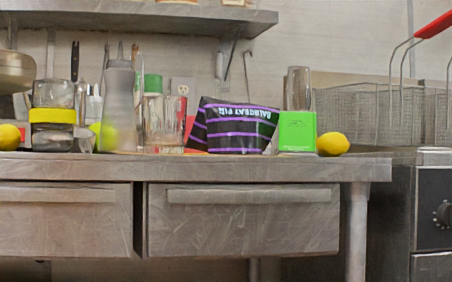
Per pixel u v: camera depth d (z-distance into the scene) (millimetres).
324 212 1180
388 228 1303
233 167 1114
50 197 1027
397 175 1274
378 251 1340
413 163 1214
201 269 1948
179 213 1109
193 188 1117
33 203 1044
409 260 1217
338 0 2101
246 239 1139
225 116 1146
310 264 1707
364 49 2119
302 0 2066
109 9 1653
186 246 1110
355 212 1209
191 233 1113
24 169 1021
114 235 1078
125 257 1083
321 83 1824
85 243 1065
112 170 1060
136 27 1863
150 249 1094
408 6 2172
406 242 1228
